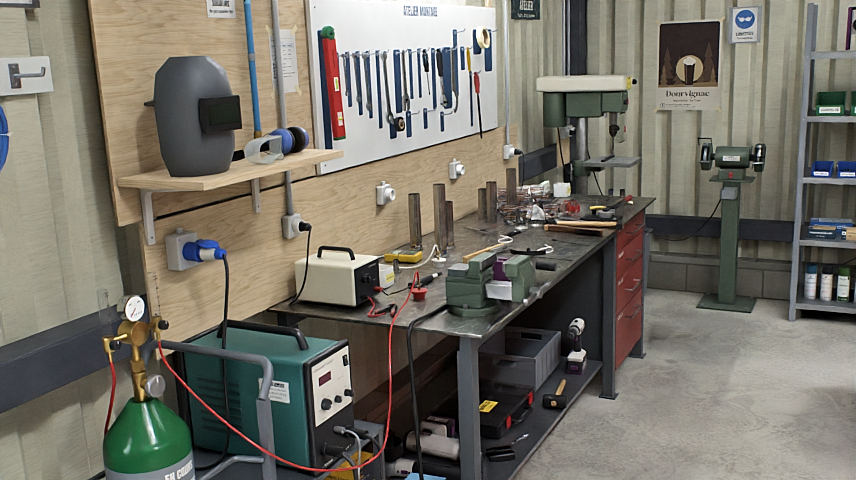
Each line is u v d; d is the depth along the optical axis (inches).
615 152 240.19
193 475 81.33
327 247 115.62
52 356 84.56
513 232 153.13
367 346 148.90
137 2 90.54
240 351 93.28
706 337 199.07
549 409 145.95
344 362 93.98
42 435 90.66
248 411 93.69
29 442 89.95
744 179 213.48
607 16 234.45
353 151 129.64
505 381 154.52
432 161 155.46
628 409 162.26
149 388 77.28
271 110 112.24
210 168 88.74
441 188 135.47
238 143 106.75
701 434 150.88
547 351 157.43
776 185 222.91
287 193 115.56
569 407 164.24
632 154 239.67
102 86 87.14
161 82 85.98
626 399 166.79
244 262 109.39
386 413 147.26
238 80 105.94
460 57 161.33
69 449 92.74
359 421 105.04
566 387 154.90
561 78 197.90
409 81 144.01
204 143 87.13
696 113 229.46
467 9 162.71
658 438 150.05
